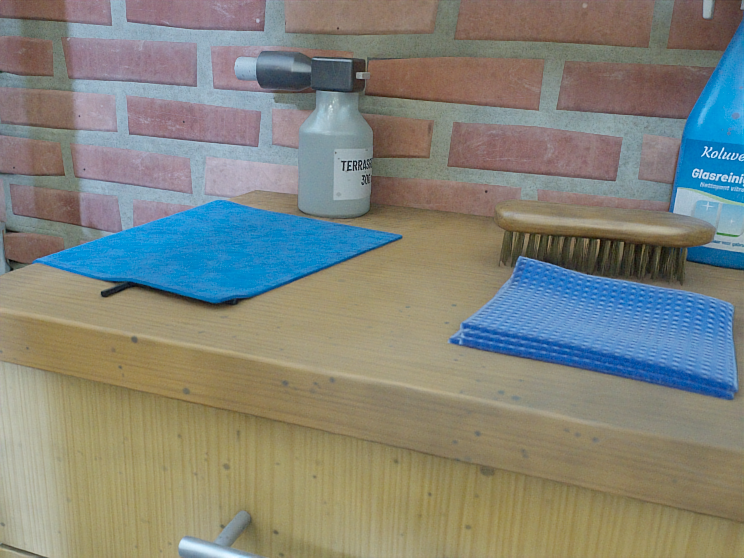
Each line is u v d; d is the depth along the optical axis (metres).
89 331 0.425
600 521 0.373
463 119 0.763
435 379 0.375
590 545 0.378
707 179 0.602
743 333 0.462
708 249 0.614
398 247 0.628
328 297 0.492
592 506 0.372
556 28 0.707
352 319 0.453
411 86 0.769
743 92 0.578
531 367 0.395
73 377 0.466
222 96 0.847
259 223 0.680
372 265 0.571
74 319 0.432
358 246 0.615
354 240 0.634
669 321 0.454
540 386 0.372
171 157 0.891
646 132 0.709
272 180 0.853
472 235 0.683
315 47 0.794
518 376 0.383
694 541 0.359
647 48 0.689
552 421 0.345
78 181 0.949
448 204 0.789
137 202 0.924
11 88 0.944
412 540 0.414
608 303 0.481
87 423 0.473
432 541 0.410
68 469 0.491
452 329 0.445
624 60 0.696
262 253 0.581
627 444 0.336
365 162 0.721
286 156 0.842
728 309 0.464
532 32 0.715
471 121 0.761
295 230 0.660
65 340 0.433
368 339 0.423
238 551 0.411
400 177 0.803
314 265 0.555
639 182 0.724
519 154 0.749
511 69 0.731
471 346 0.418
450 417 0.362
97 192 0.944
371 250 0.614
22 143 0.958
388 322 0.451
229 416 0.433
